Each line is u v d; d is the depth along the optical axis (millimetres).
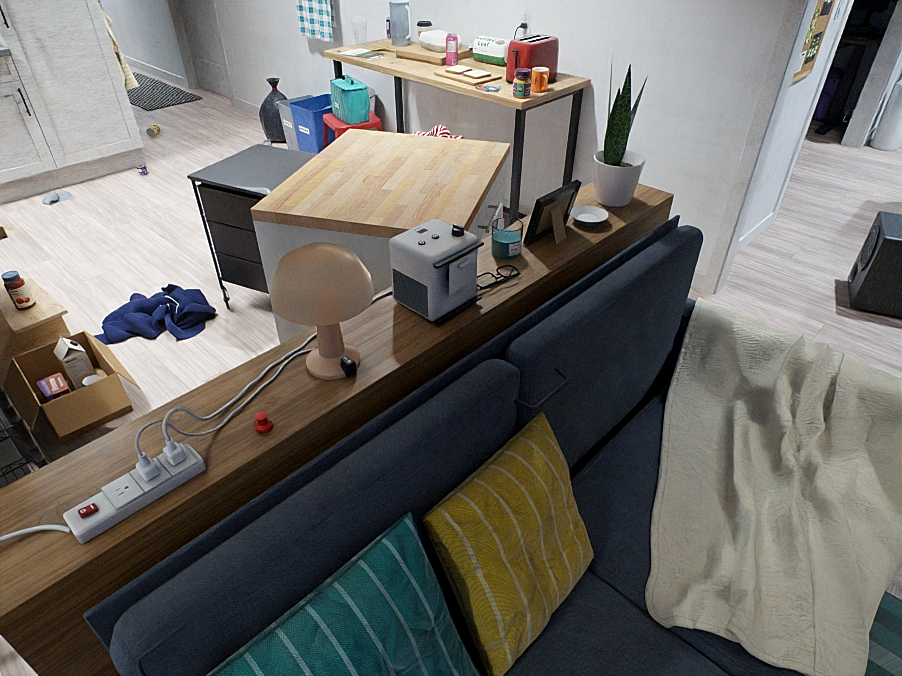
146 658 807
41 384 2447
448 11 3504
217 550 913
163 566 883
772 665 1254
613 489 1601
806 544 1453
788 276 3267
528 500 1179
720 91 2668
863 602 1317
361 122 3298
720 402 1840
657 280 1597
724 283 3169
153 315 2836
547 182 3554
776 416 1706
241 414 1106
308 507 964
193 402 1131
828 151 4773
